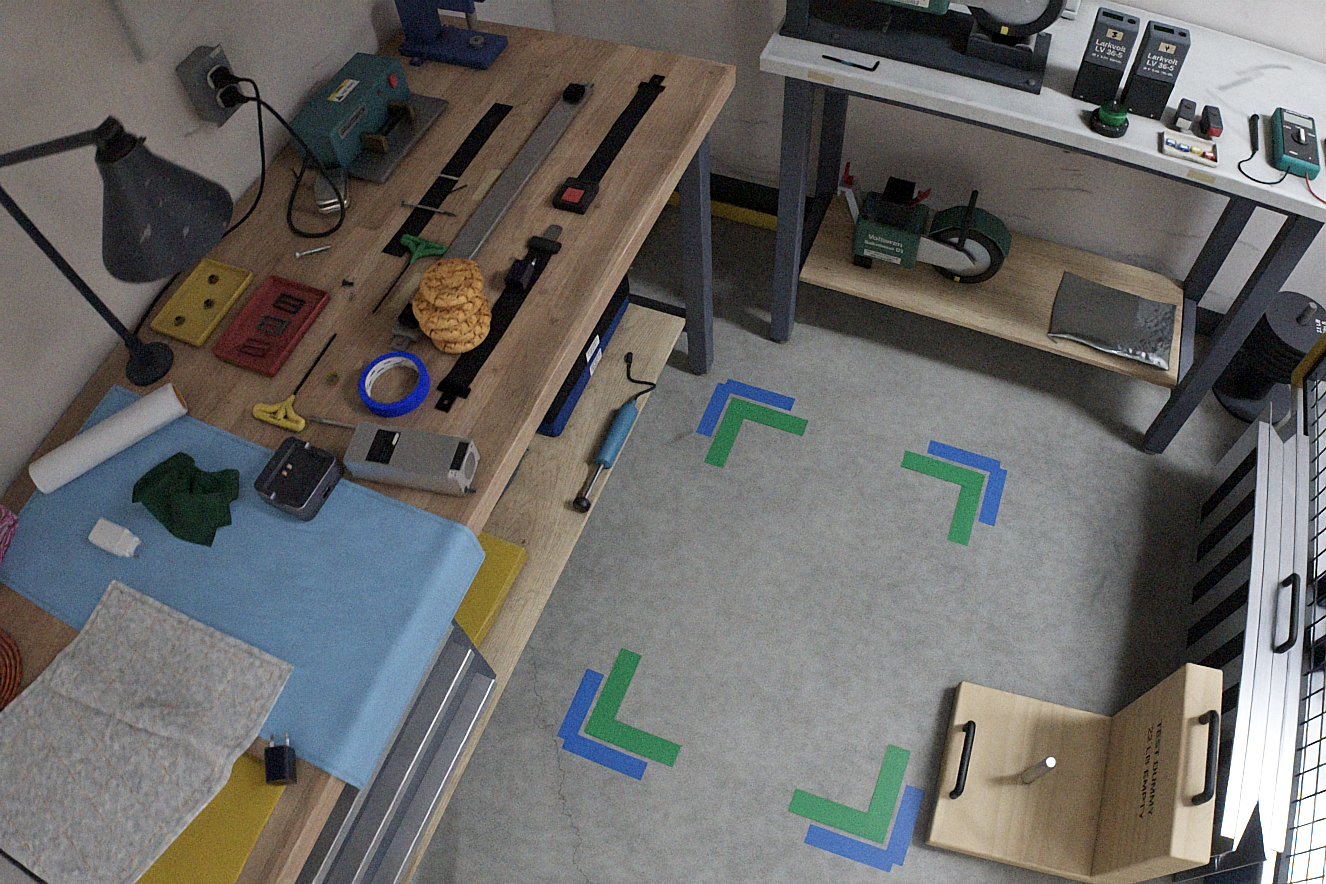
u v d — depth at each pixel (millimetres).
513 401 1220
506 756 1827
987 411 2242
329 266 1375
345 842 1143
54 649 1038
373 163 1480
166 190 830
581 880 1687
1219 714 1398
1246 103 1533
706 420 2257
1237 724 1428
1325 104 1535
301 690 1007
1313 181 1415
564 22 2340
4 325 1109
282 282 1354
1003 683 1867
